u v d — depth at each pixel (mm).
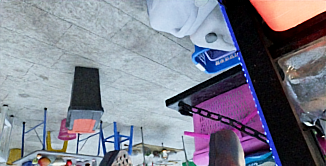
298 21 453
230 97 731
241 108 692
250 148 628
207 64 1983
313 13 438
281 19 442
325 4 420
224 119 717
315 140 1075
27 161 2676
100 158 2995
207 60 1999
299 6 416
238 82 703
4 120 2439
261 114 540
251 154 615
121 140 3940
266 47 588
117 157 146
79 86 1942
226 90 743
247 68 586
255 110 632
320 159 987
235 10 661
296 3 409
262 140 577
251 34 606
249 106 676
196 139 763
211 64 1995
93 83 2009
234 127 635
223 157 109
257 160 600
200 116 783
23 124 2942
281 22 449
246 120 641
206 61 1986
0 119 2411
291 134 479
